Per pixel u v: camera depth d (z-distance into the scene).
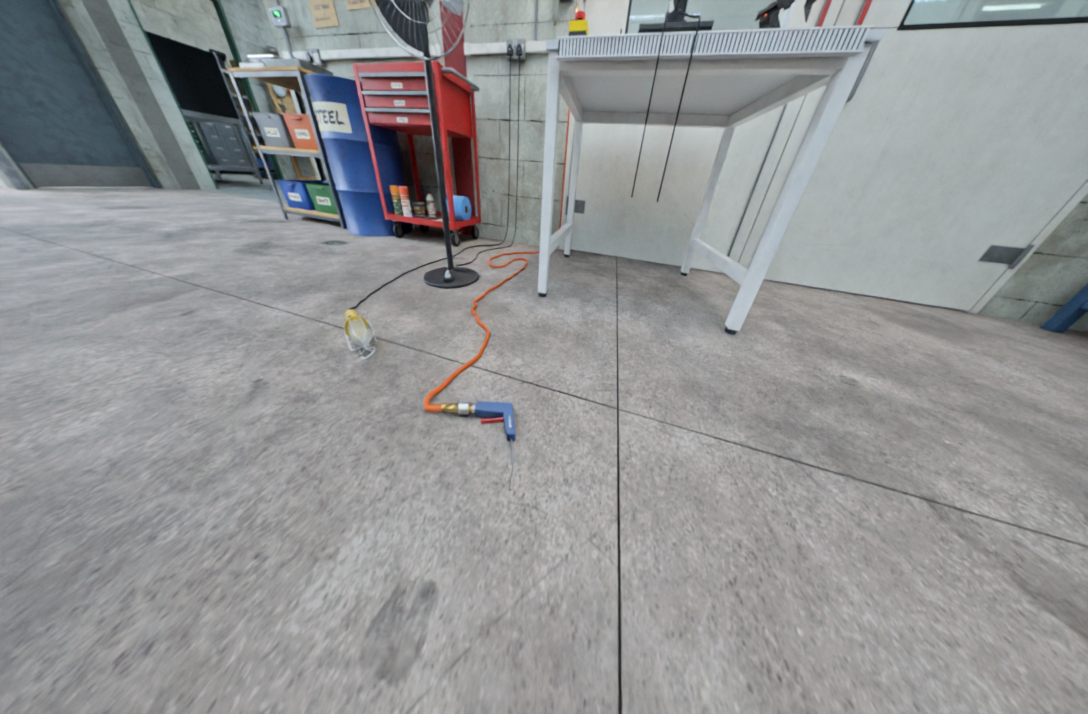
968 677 0.328
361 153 1.835
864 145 1.428
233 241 1.672
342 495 0.451
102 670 0.284
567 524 0.440
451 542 0.406
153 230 1.745
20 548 0.362
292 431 0.549
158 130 3.232
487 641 0.323
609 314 1.168
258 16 3.953
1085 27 1.097
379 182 1.878
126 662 0.290
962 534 0.476
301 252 1.587
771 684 0.311
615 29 1.539
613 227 2.001
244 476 0.465
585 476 0.514
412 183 2.375
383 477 0.483
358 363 0.751
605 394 0.720
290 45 2.171
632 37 0.772
